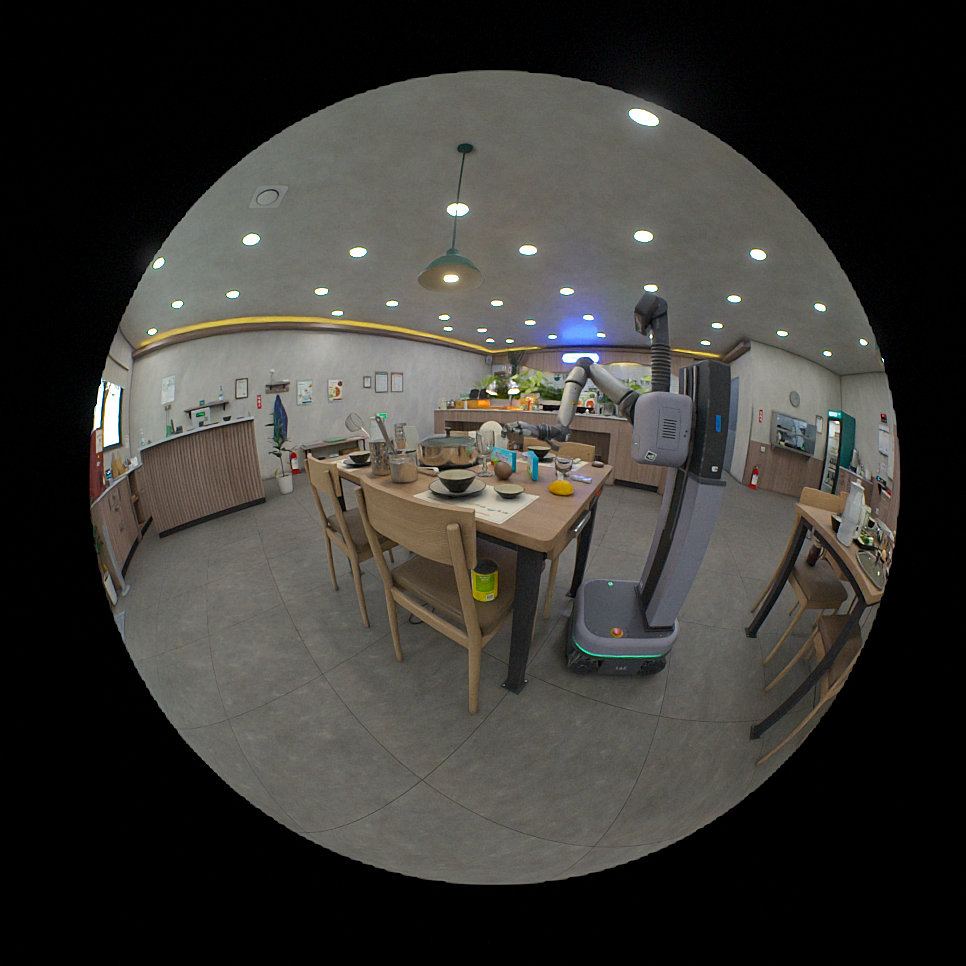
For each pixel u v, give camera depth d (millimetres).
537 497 713
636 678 712
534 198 1136
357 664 777
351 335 4055
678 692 576
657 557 796
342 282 2255
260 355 2667
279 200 467
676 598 658
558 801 272
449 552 486
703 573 1285
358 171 579
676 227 1000
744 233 541
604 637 724
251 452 2076
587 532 1160
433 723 583
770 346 2226
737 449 3625
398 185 868
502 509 630
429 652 910
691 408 557
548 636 1013
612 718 561
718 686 509
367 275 2252
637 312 534
